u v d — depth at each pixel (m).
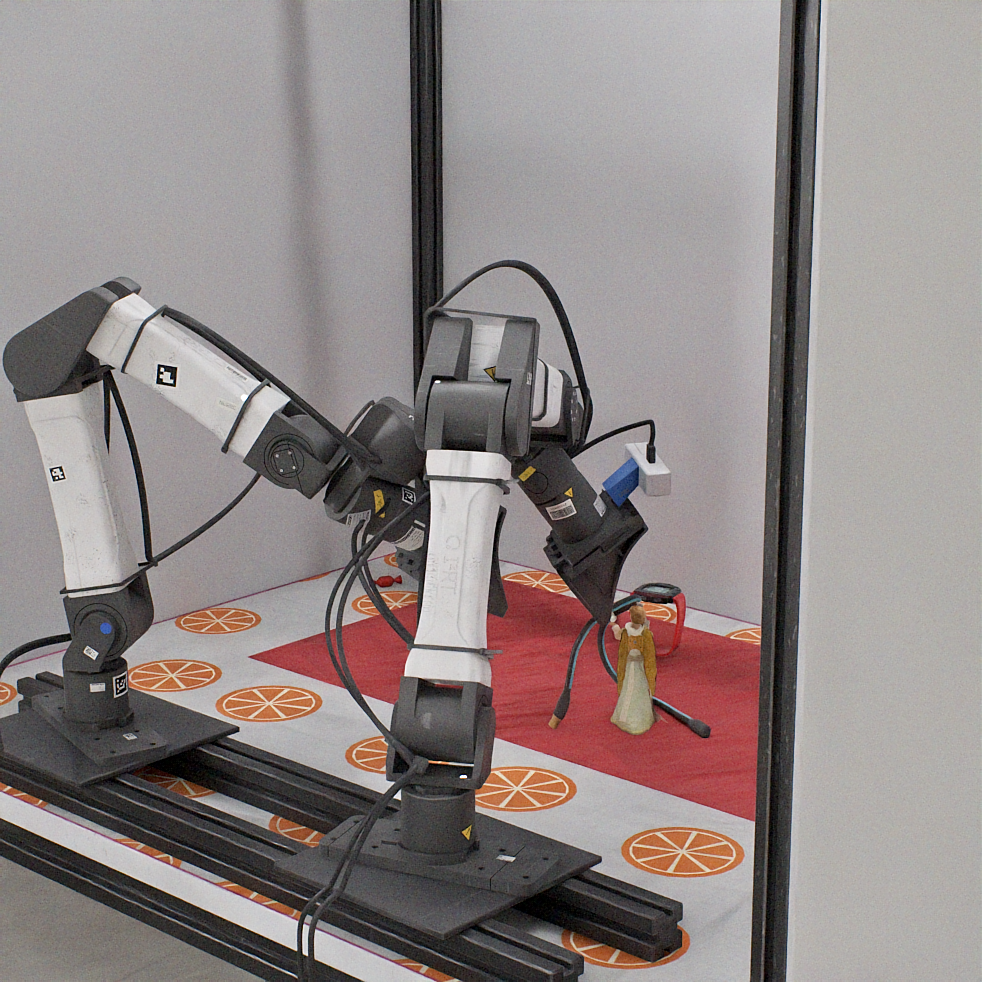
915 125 1.379
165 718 2.132
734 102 2.452
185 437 2.569
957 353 1.468
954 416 1.479
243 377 1.988
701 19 2.462
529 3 2.630
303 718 2.263
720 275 2.511
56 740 2.075
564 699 2.201
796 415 1.356
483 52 2.695
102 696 2.065
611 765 2.130
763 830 1.437
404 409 1.972
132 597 2.065
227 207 2.557
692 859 1.914
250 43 2.541
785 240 1.337
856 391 1.380
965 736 1.570
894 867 1.523
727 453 2.553
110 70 2.397
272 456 1.959
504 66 2.676
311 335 2.695
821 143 1.305
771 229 2.450
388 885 1.754
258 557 2.691
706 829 1.978
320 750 2.174
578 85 2.602
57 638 2.084
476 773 1.758
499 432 1.797
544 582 2.740
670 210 2.543
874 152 1.348
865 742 1.463
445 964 1.697
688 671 2.403
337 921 1.779
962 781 1.579
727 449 2.552
